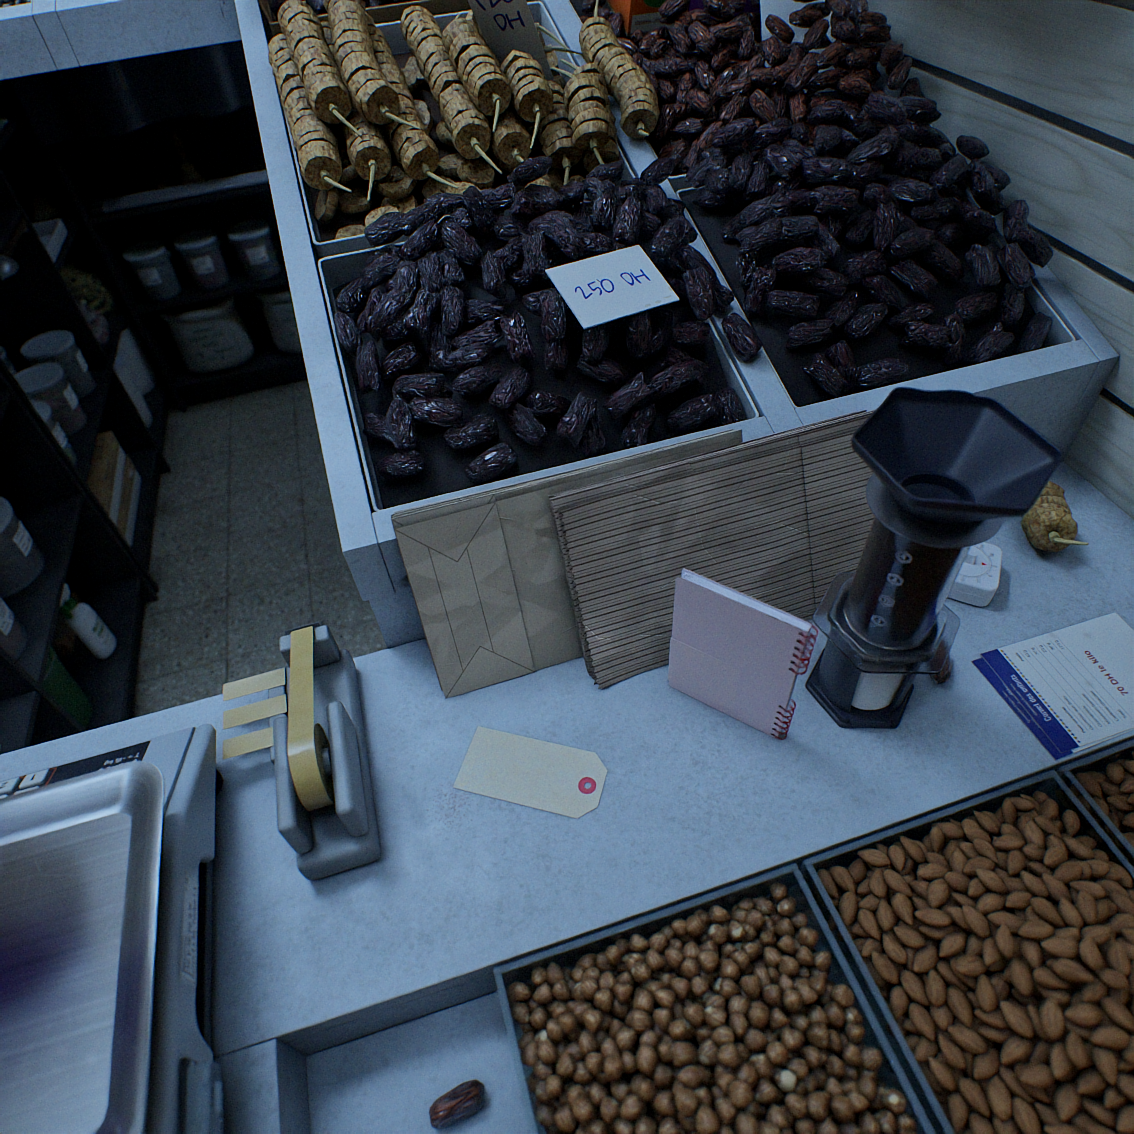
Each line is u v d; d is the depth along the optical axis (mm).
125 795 496
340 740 570
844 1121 438
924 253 745
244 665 2110
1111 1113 423
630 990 495
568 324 695
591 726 649
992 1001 460
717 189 744
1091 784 589
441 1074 535
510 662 680
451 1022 557
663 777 613
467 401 700
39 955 433
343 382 721
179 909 476
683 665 637
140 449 2642
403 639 721
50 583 1747
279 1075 489
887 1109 463
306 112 817
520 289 738
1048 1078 431
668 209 784
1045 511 728
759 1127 420
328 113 809
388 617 694
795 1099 434
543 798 606
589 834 584
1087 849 533
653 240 698
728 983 489
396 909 554
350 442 668
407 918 549
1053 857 519
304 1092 523
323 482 2642
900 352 756
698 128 856
